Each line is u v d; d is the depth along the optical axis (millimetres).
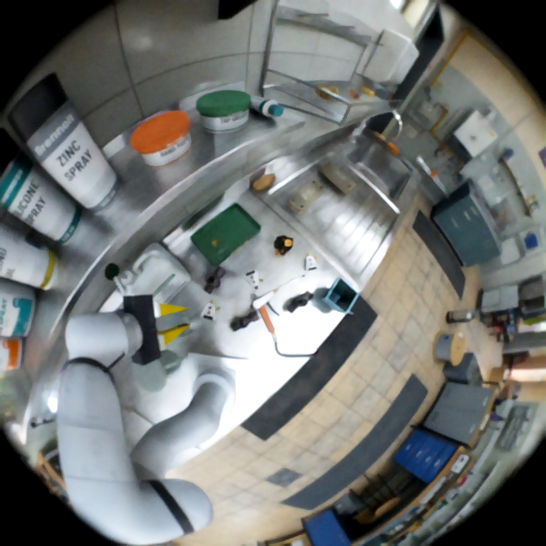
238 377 495
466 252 1755
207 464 940
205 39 115
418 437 998
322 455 1104
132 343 199
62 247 141
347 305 546
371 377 1388
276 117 254
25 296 82
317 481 976
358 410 1282
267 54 209
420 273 1784
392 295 1641
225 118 198
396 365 1448
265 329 561
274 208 680
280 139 578
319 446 1138
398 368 1441
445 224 1856
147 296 271
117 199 173
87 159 98
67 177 86
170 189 187
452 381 1364
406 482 650
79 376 82
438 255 1932
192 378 471
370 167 1182
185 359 496
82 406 62
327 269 645
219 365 497
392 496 571
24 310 77
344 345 1441
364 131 997
